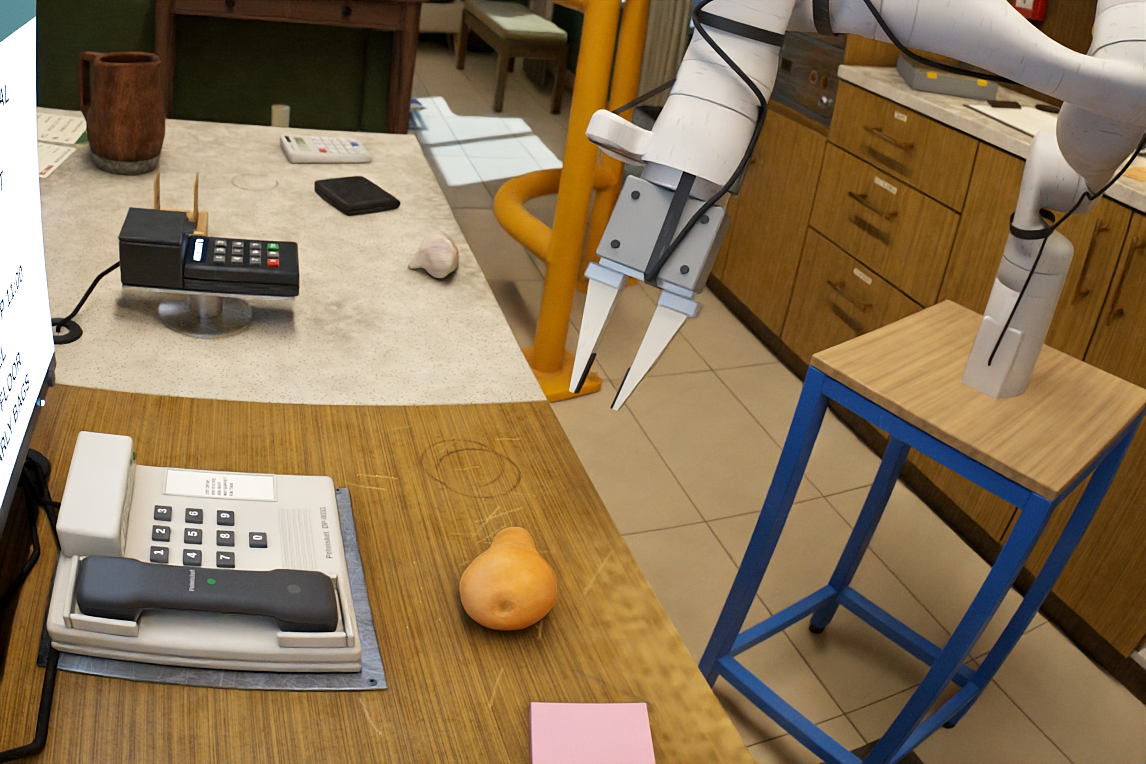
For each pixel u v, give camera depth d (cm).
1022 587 127.7
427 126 438.1
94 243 102.9
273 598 44.7
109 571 43.4
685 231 57.6
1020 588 128.1
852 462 183.3
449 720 41.7
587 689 45.5
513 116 475.1
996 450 76.9
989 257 157.3
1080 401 85.0
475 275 112.3
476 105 488.6
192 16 334.0
